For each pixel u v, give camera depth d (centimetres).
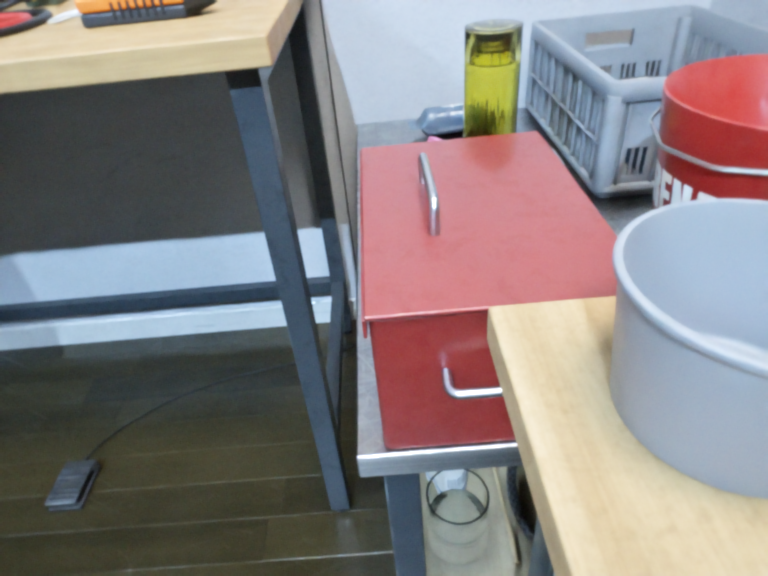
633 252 22.2
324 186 116.6
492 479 88.8
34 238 130.2
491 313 28.7
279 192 62.0
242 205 126.2
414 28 104.5
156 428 122.2
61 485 108.4
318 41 105.5
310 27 104.0
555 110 92.6
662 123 48.8
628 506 19.4
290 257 67.3
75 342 149.2
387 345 39.6
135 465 114.5
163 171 120.7
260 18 55.8
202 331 147.8
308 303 72.5
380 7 102.2
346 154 119.3
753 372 15.4
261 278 138.6
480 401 43.4
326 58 107.4
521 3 102.3
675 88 51.3
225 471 111.2
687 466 19.7
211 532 100.7
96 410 128.4
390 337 39.2
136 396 130.9
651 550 18.1
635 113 71.0
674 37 101.8
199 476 110.8
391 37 105.3
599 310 28.0
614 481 20.2
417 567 62.2
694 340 16.3
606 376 24.4
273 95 111.4
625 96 68.9
